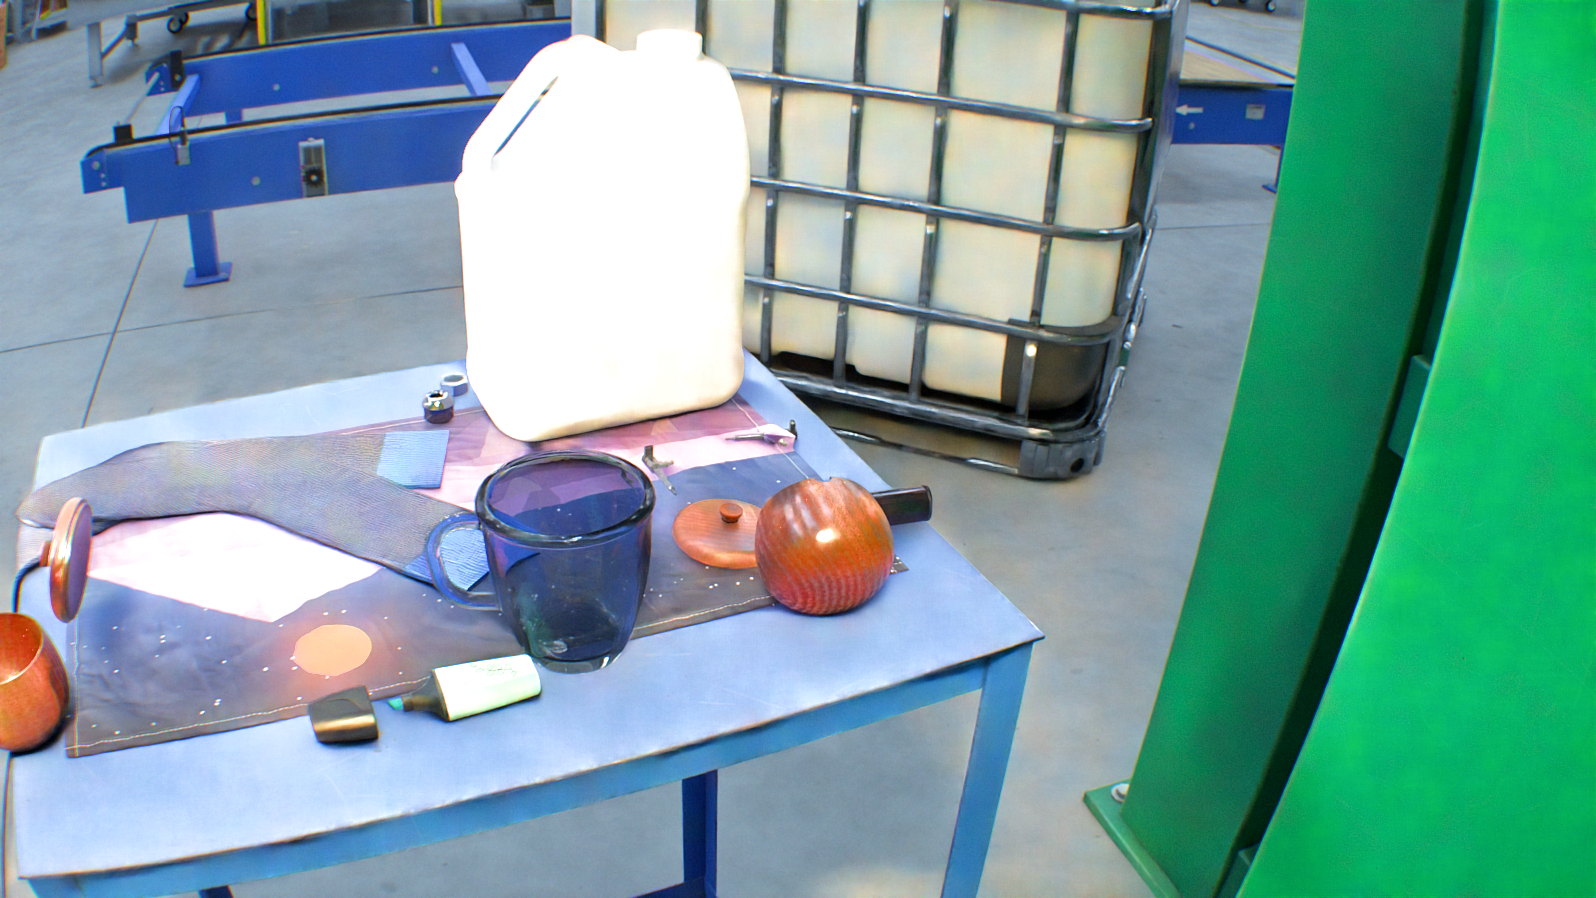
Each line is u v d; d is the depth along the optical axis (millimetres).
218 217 3694
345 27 6880
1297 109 1103
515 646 636
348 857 530
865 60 2167
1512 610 417
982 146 2177
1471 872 436
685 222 783
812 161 2311
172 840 486
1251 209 4212
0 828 1376
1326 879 537
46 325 2921
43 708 506
